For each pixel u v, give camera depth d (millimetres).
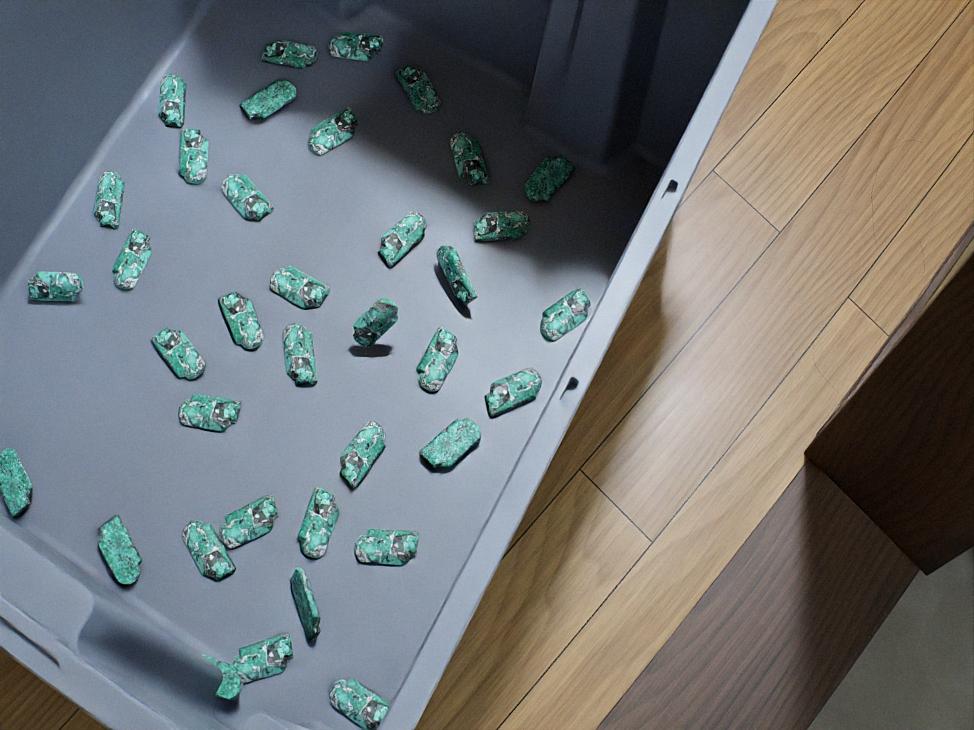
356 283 958
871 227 1007
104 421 909
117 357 927
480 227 972
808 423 944
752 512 917
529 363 944
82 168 973
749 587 894
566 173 994
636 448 930
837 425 867
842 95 1051
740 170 1018
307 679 854
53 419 907
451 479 909
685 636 880
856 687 875
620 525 909
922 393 757
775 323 972
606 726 855
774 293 981
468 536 895
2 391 912
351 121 1001
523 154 1006
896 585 900
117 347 929
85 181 976
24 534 722
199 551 872
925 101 1055
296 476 903
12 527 682
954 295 669
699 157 643
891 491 866
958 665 884
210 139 995
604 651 876
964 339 687
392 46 1035
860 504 916
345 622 869
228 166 988
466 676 865
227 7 1041
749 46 669
